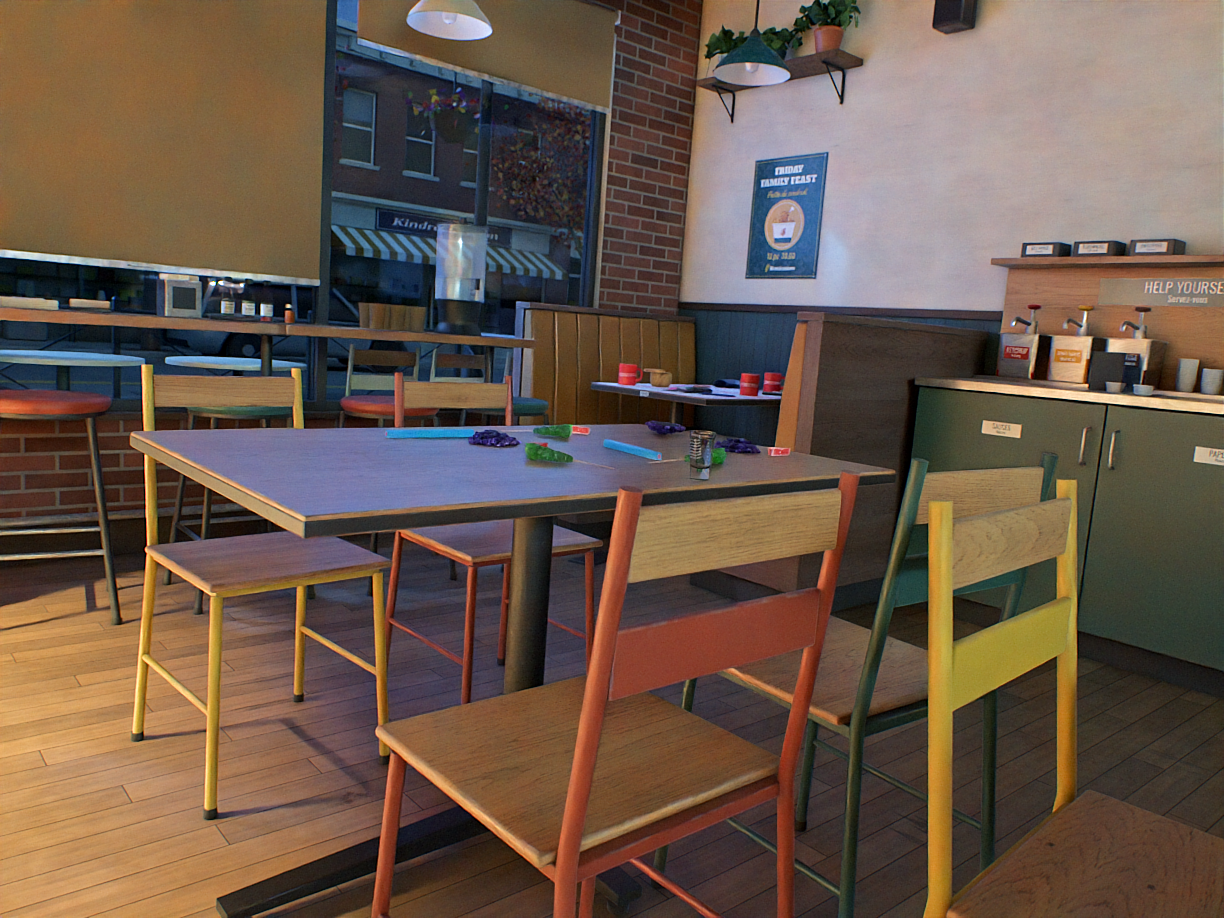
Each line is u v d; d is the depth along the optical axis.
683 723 1.245
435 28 3.792
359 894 1.564
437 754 1.106
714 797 1.077
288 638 2.761
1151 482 2.880
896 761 2.221
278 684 2.417
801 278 4.603
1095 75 3.525
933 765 0.887
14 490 3.275
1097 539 3.008
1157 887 0.931
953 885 1.716
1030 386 3.144
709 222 5.069
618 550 0.826
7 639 2.595
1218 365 3.235
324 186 3.878
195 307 3.419
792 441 3.257
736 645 0.983
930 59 4.040
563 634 2.975
